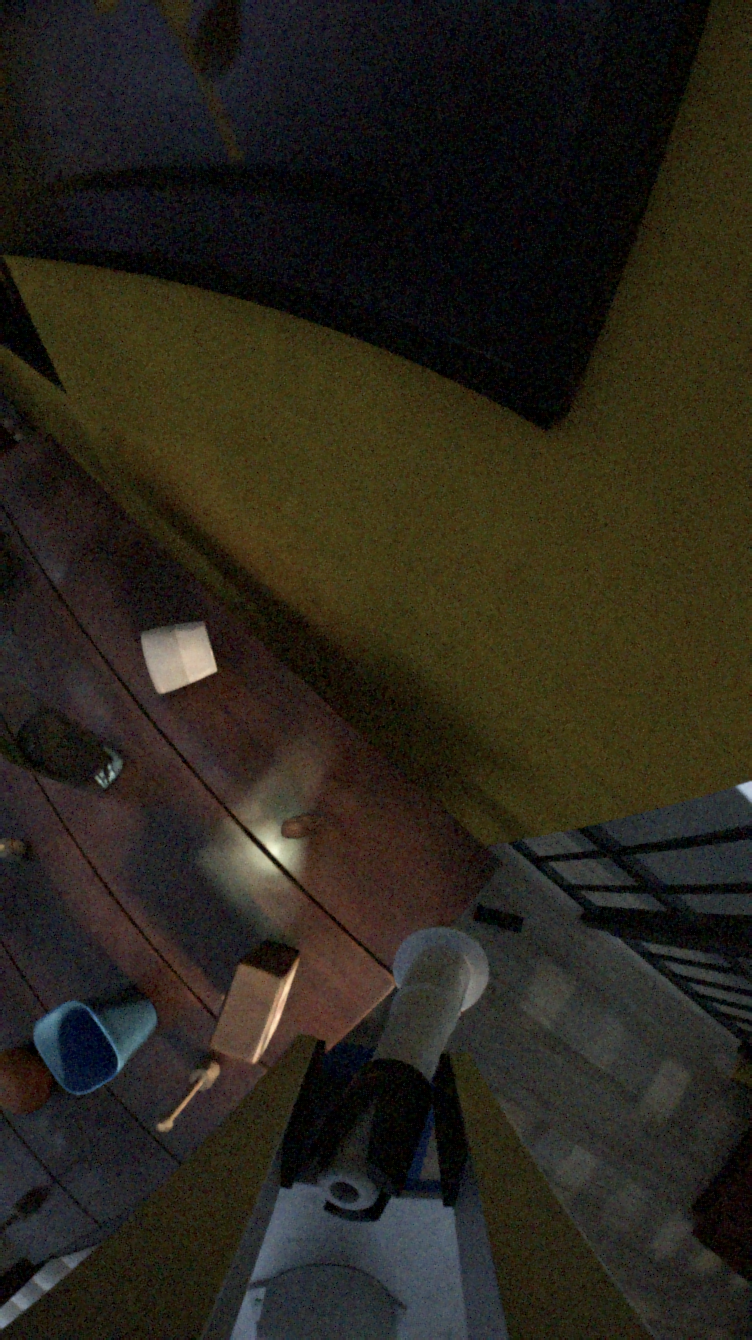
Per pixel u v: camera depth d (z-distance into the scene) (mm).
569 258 108
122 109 136
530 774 477
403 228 138
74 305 445
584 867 1065
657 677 248
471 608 350
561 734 376
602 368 150
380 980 333
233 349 313
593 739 344
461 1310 220
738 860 1054
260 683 442
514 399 170
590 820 442
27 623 467
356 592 482
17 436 1806
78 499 552
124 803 388
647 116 55
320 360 263
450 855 378
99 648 455
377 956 342
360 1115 61
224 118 124
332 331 236
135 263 262
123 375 507
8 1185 208
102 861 365
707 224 80
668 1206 614
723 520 155
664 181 78
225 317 287
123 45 92
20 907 339
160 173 174
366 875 371
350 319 194
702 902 1011
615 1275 520
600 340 141
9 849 338
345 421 294
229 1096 284
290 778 404
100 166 189
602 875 1055
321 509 409
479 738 513
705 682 219
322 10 63
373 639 539
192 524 768
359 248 158
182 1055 297
